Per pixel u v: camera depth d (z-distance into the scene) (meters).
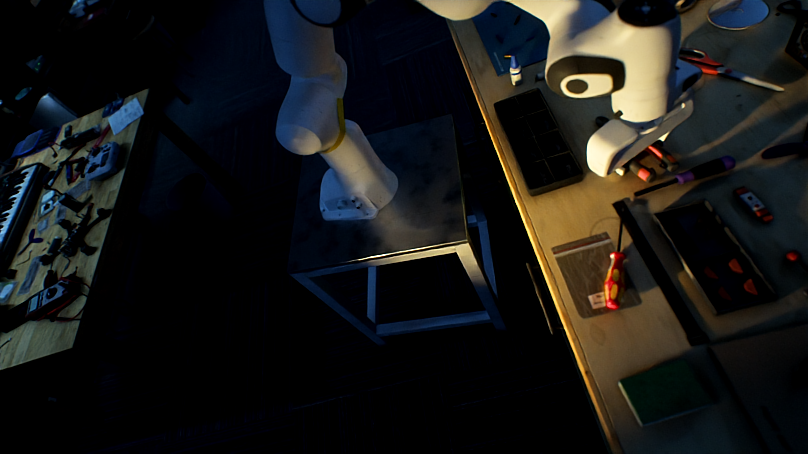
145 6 3.664
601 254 0.773
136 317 2.277
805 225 0.691
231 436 1.754
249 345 1.952
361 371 1.715
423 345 1.687
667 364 0.636
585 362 0.693
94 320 1.412
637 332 0.690
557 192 0.867
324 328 1.871
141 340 2.182
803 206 0.706
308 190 1.281
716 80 0.879
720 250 0.711
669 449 0.603
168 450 1.815
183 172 2.813
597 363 0.686
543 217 0.848
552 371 1.490
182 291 2.264
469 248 1.050
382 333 1.546
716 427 0.598
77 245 1.501
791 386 0.581
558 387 1.458
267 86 3.013
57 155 1.939
